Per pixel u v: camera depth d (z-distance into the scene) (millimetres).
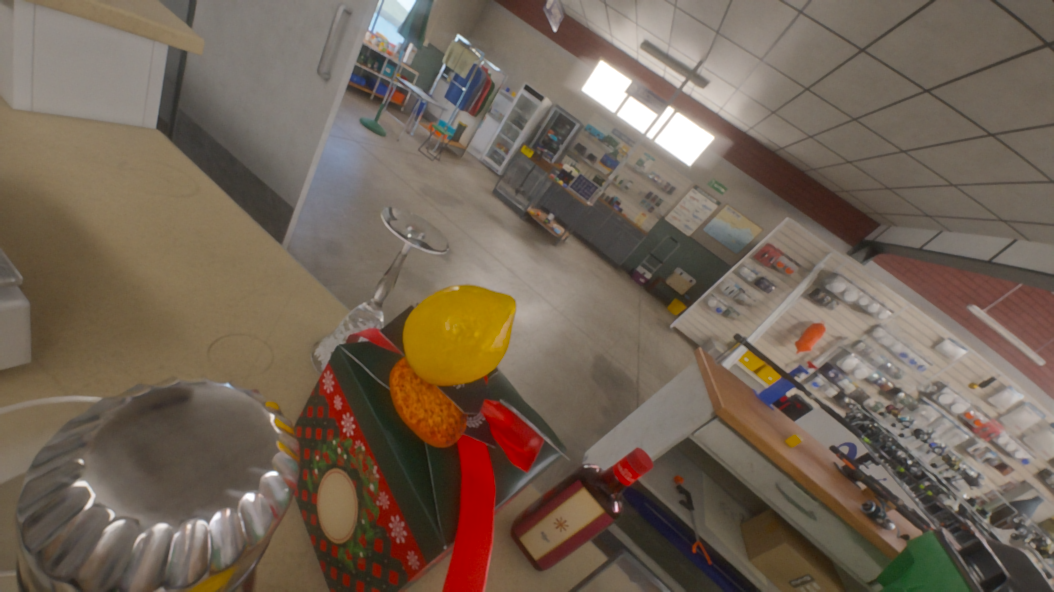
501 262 3867
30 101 462
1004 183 3190
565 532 353
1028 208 3232
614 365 3458
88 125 510
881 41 2799
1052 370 5666
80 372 290
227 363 363
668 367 4374
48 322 303
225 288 431
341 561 261
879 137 3961
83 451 57
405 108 7607
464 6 7392
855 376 5111
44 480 55
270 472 70
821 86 3855
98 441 59
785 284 5413
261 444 72
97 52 482
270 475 70
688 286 7234
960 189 3763
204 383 75
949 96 2800
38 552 51
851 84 3500
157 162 533
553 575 388
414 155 5230
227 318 402
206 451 65
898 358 5089
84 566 52
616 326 4450
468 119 6849
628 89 6392
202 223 491
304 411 295
